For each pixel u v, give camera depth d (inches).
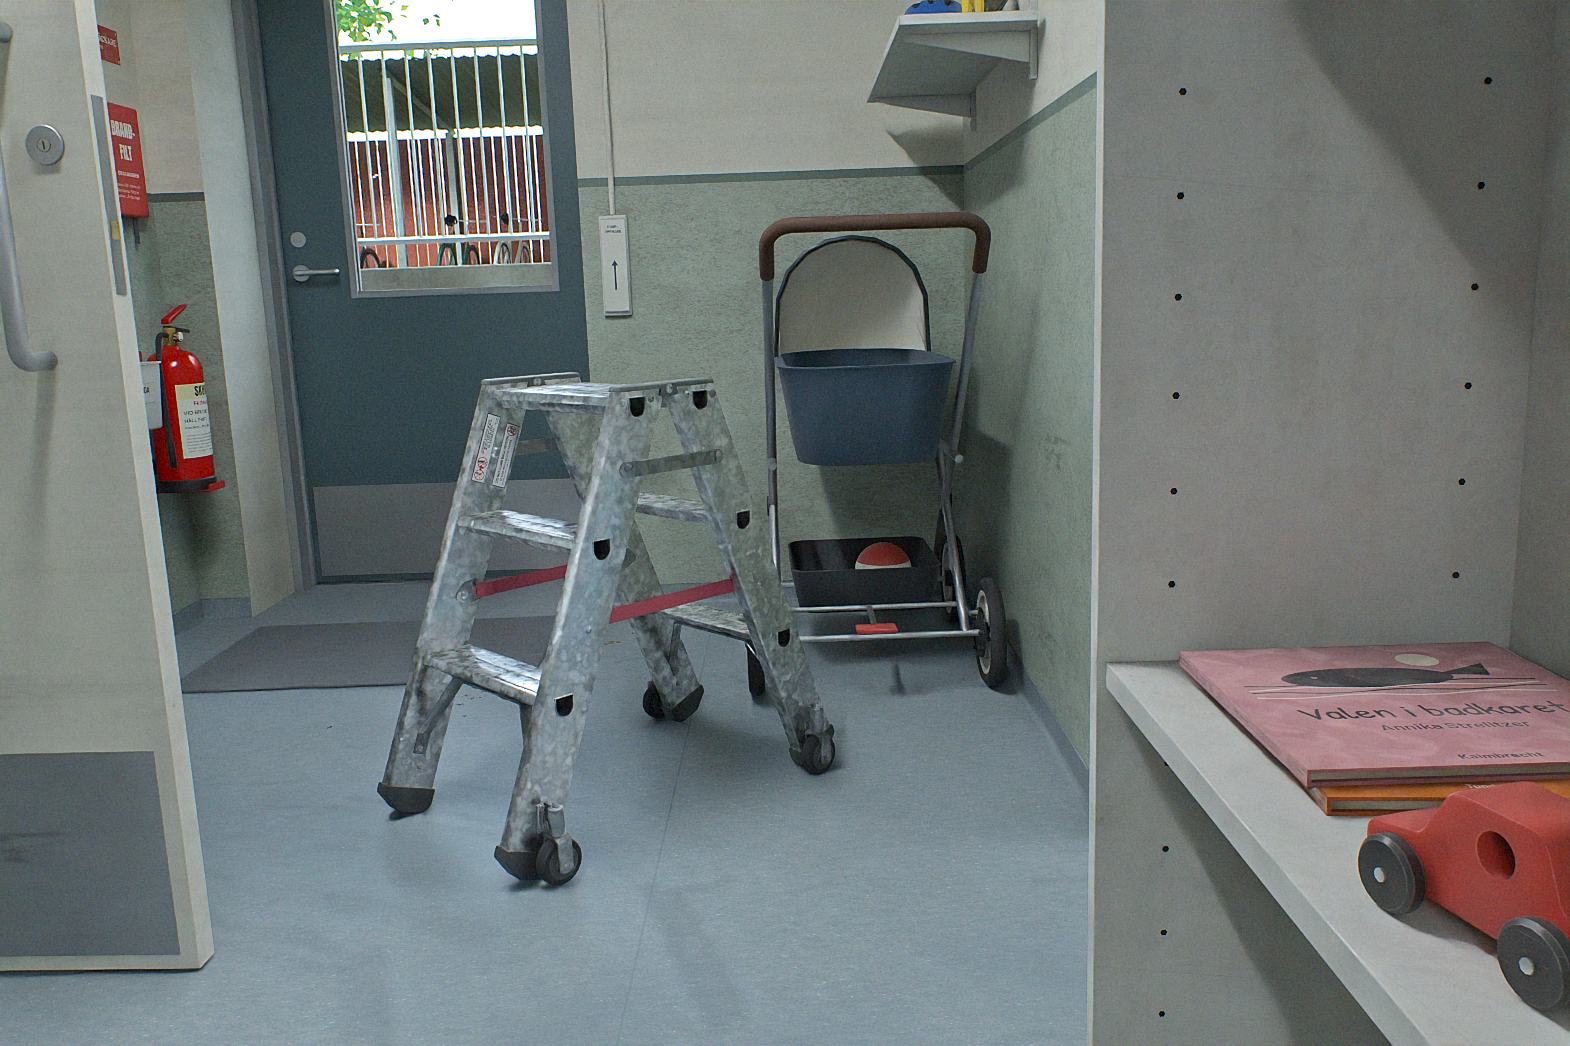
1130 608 32.93
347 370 156.45
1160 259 31.29
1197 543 32.61
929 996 63.33
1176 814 33.98
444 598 87.91
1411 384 31.84
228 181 143.00
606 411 78.43
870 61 134.29
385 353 156.05
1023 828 82.39
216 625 142.46
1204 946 34.68
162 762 65.75
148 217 133.39
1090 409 81.96
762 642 89.27
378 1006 64.15
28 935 67.85
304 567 158.22
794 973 65.89
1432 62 30.42
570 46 134.09
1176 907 34.47
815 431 105.67
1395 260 31.28
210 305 139.15
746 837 82.47
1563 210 30.18
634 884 76.45
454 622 88.68
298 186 152.41
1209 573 32.75
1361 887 20.61
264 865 80.80
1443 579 32.77
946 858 78.47
